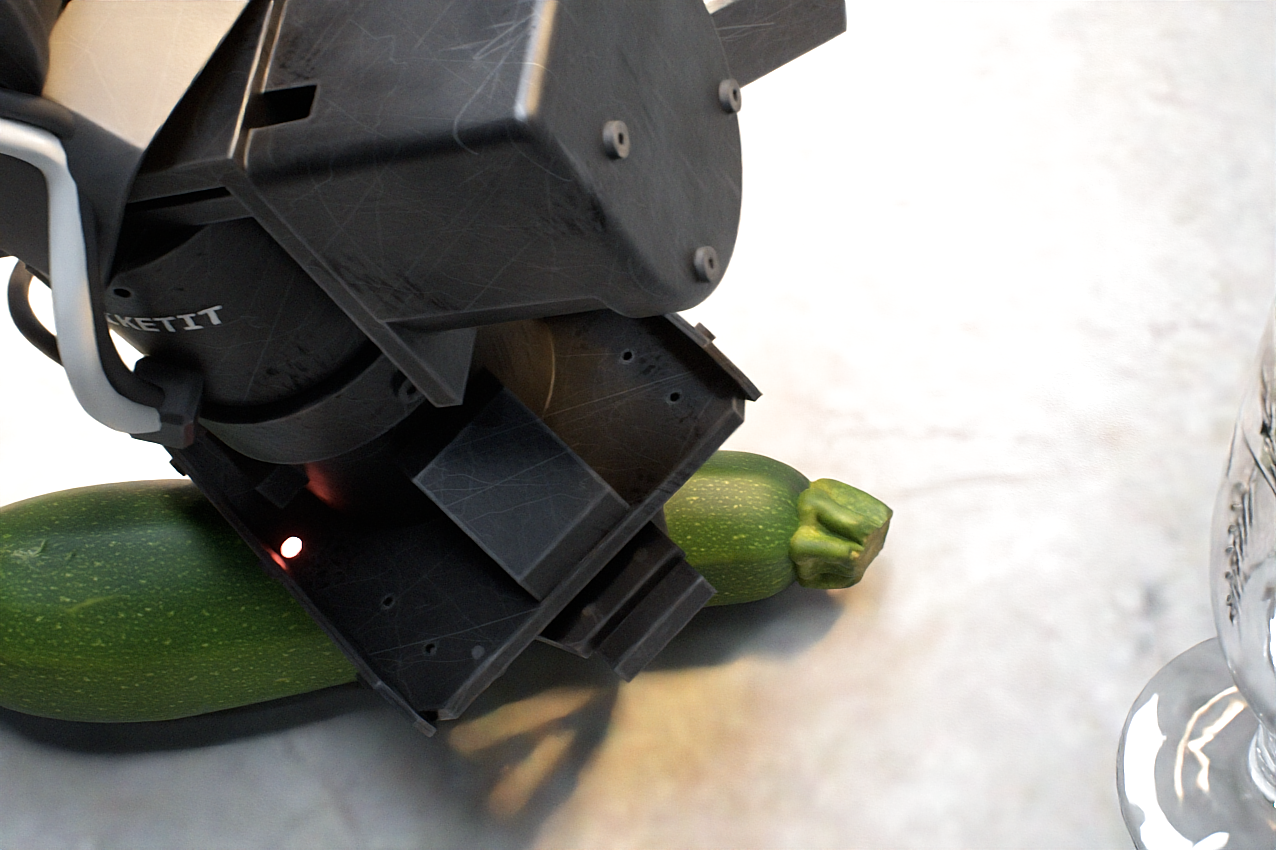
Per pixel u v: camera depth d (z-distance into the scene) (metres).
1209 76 0.613
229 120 0.361
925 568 0.545
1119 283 0.582
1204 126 0.605
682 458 0.445
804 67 0.618
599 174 0.357
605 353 0.465
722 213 0.398
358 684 0.534
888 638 0.536
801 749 0.523
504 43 0.349
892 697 0.529
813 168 0.602
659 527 0.499
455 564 0.456
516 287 0.375
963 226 0.592
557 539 0.437
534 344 0.463
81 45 0.356
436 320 0.393
